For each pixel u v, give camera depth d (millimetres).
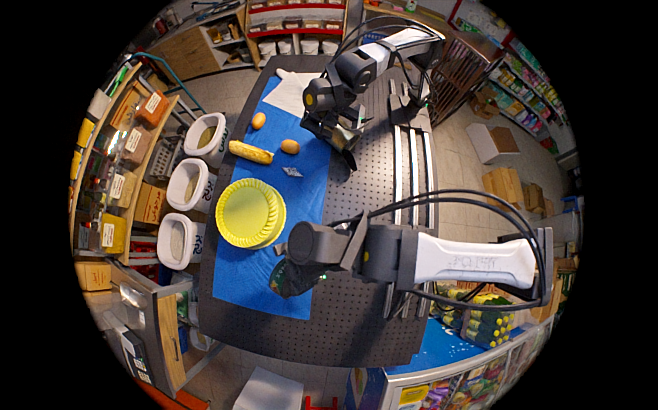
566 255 1216
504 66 1081
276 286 346
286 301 527
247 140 645
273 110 676
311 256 190
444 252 168
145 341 352
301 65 747
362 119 413
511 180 1150
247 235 502
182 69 1429
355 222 251
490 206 126
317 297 533
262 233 497
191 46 1122
